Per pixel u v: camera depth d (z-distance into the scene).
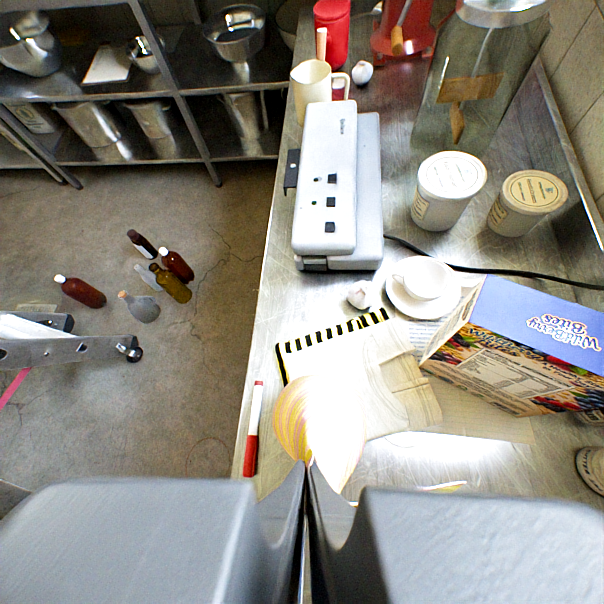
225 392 1.300
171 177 1.922
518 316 0.288
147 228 1.763
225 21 1.317
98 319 1.541
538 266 0.518
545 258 0.523
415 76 0.769
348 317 0.522
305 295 0.551
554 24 0.617
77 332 1.524
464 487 0.403
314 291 0.552
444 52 0.792
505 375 0.344
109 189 1.944
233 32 1.345
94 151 1.793
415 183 0.628
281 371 0.485
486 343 0.308
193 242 1.677
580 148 0.528
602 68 0.499
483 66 0.749
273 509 0.073
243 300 1.480
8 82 1.527
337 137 0.597
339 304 0.535
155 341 1.447
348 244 0.491
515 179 0.509
